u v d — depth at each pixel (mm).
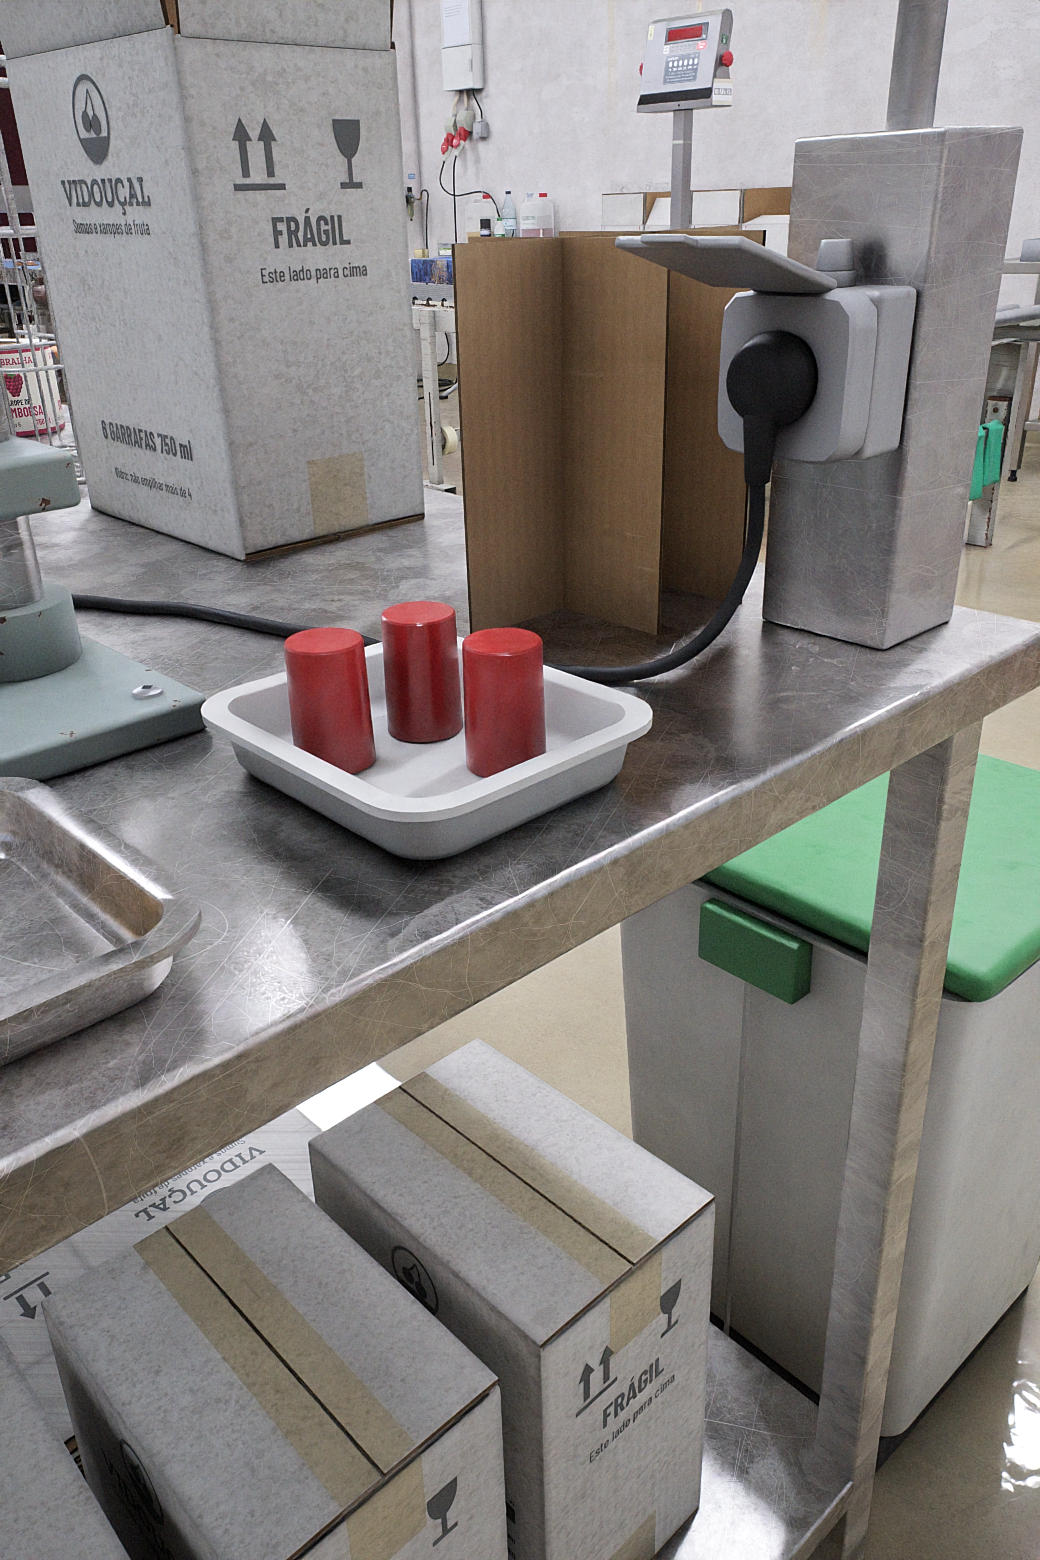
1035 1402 1219
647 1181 802
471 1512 694
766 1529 909
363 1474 626
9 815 458
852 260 566
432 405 4869
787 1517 917
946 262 562
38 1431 656
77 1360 702
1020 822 1070
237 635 690
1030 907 945
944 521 635
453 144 7295
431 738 537
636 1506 841
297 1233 771
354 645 492
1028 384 4706
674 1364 818
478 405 629
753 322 570
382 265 833
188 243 753
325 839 466
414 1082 896
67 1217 331
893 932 741
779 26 5710
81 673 588
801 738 539
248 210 756
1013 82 5053
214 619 710
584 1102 1625
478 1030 1771
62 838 428
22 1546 602
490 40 7001
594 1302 721
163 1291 734
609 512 668
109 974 345
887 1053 775
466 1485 682
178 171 735
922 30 552
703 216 5838
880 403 566
